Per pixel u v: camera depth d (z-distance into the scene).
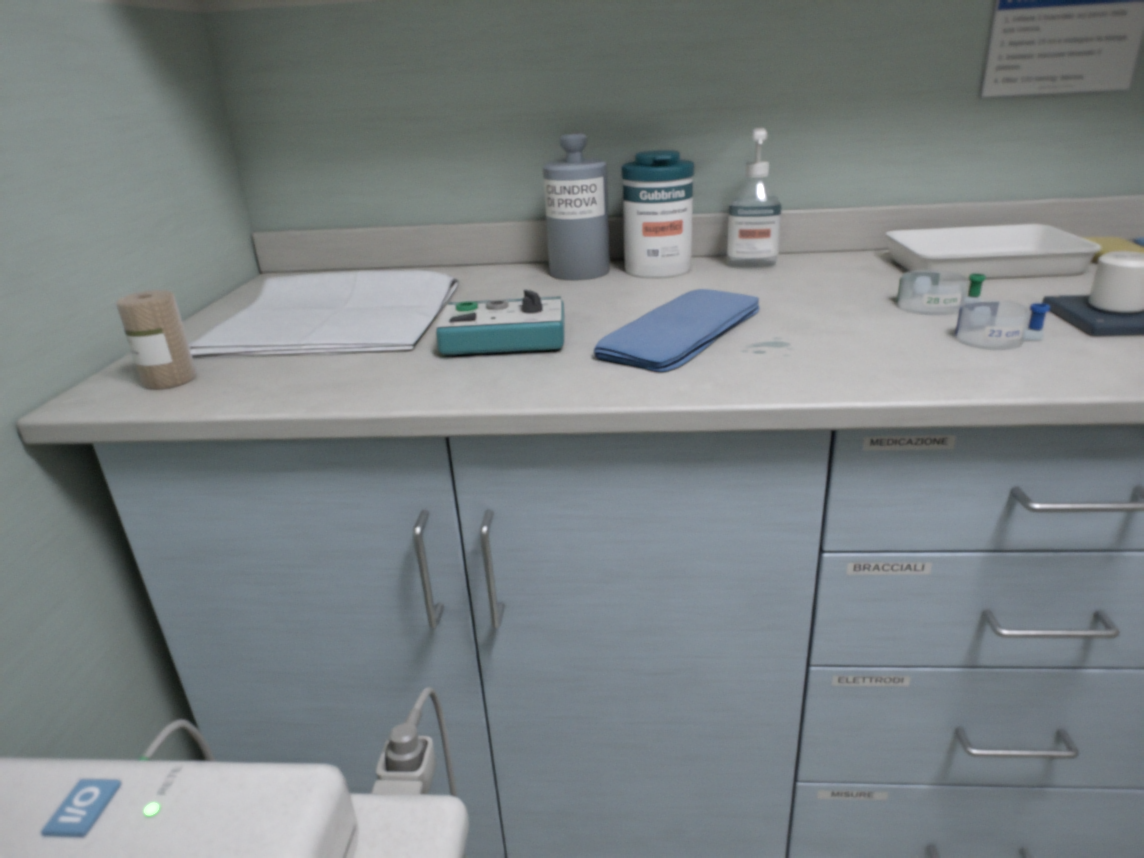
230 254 1.252
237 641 0.952
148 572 0.913
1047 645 0.871
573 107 1.206
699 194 1.252
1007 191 1.218
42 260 0.852
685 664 0.920
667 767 1.000
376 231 1.295
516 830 1.077
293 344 0.949
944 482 0.787
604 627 0.903
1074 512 0.793
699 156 1.226
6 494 0.798
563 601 0.890
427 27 1.170
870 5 1.118
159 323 0.833
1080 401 0.714
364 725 1.003
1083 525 0.799
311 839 0.351
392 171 1.269
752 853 1.064
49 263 0.863
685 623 0.892
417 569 0.883
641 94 1.191
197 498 0.860
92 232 0.932
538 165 1.249
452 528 0.855
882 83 1.162
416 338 0.951
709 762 0.991
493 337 0.885
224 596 0.921
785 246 1.260
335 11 1.169
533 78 1.192
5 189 0.804
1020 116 1.169
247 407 0.801
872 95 1.170
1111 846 1.010
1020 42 1.121
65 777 0.384
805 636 0.889
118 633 0.966
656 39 1.156
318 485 0.841
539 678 0.946
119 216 0.982
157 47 1.068
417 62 1.193
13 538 0.806
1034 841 1.015
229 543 0.885
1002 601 0.848
